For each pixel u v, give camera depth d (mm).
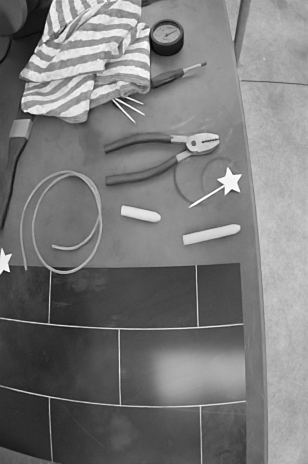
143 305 336
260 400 301
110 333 327
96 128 411
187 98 423
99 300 338
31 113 408
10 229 367
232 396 303
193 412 298
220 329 327
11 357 314
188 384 308
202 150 384
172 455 282
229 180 379
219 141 400
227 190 375
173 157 382
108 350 321
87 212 373
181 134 404
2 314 331
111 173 389
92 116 417
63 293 341
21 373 308
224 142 400
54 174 386
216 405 300
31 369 311
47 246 360
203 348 321
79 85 407
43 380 307
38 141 408
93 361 316
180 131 406
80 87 405
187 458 281
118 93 417
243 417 294
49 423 291
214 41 459
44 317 331
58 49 433
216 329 327
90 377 310
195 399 303
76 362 316
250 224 365
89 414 297
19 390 302
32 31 473
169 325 329
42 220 370
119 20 407
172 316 332
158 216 360
